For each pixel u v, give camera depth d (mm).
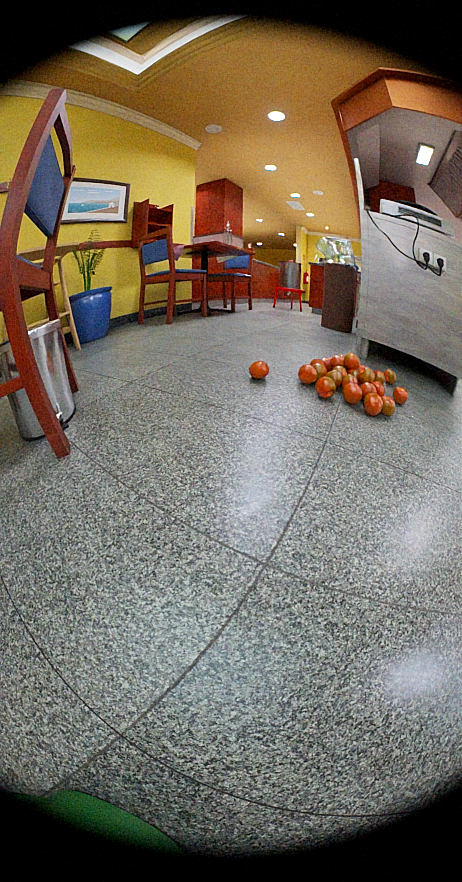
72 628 159
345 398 613
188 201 1790
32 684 66
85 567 238
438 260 492
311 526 313
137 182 1132
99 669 124
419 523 285
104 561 253
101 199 1006
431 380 1010
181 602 221
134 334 1470
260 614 210
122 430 503
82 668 117
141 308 1817
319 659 150
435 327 737
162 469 407
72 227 1000
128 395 649
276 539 298
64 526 286
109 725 62
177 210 1769
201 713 100
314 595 224
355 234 4284
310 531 306
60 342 459
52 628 147
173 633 186
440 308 663
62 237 989
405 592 194
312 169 1571
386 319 899
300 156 1275
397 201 462
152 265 1981
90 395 662
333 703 95
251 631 192
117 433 493
